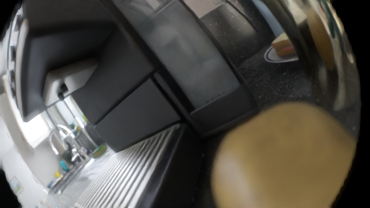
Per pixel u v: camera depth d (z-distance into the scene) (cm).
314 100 9.7
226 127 16.5
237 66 41.3
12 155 164.6
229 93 14.7
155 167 11.0
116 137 22.1
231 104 15.2
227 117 16.0
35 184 198.9
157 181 15.9
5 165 118.5
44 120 113.0
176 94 16.9
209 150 16.8
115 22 14.1
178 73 20.9
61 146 124.0
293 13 5.4
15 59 6.0
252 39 39.8
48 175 107.3
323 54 5.1
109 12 13.9
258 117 5.2
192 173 12.4
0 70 55.1
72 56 12.4
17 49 5.3
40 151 113.2
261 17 35.1
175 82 18.4
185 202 9.7
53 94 12.3
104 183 14.1
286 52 20.1
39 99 12.2
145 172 11.2
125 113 19.2
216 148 16.2
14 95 9.5
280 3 5.7
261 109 16.2
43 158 112.8
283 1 5.3
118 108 19.2
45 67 9.2
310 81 8.3
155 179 16.6
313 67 6.8
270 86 18.8
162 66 18.1
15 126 88.2
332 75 5.2
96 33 12.4
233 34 41.0
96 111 21.4
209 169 13.8
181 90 18.7
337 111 6.1
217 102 15.5
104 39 15.1
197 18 31.7
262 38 38.4
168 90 16.5
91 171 47.5
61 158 137.2
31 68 7.2
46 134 110.4
